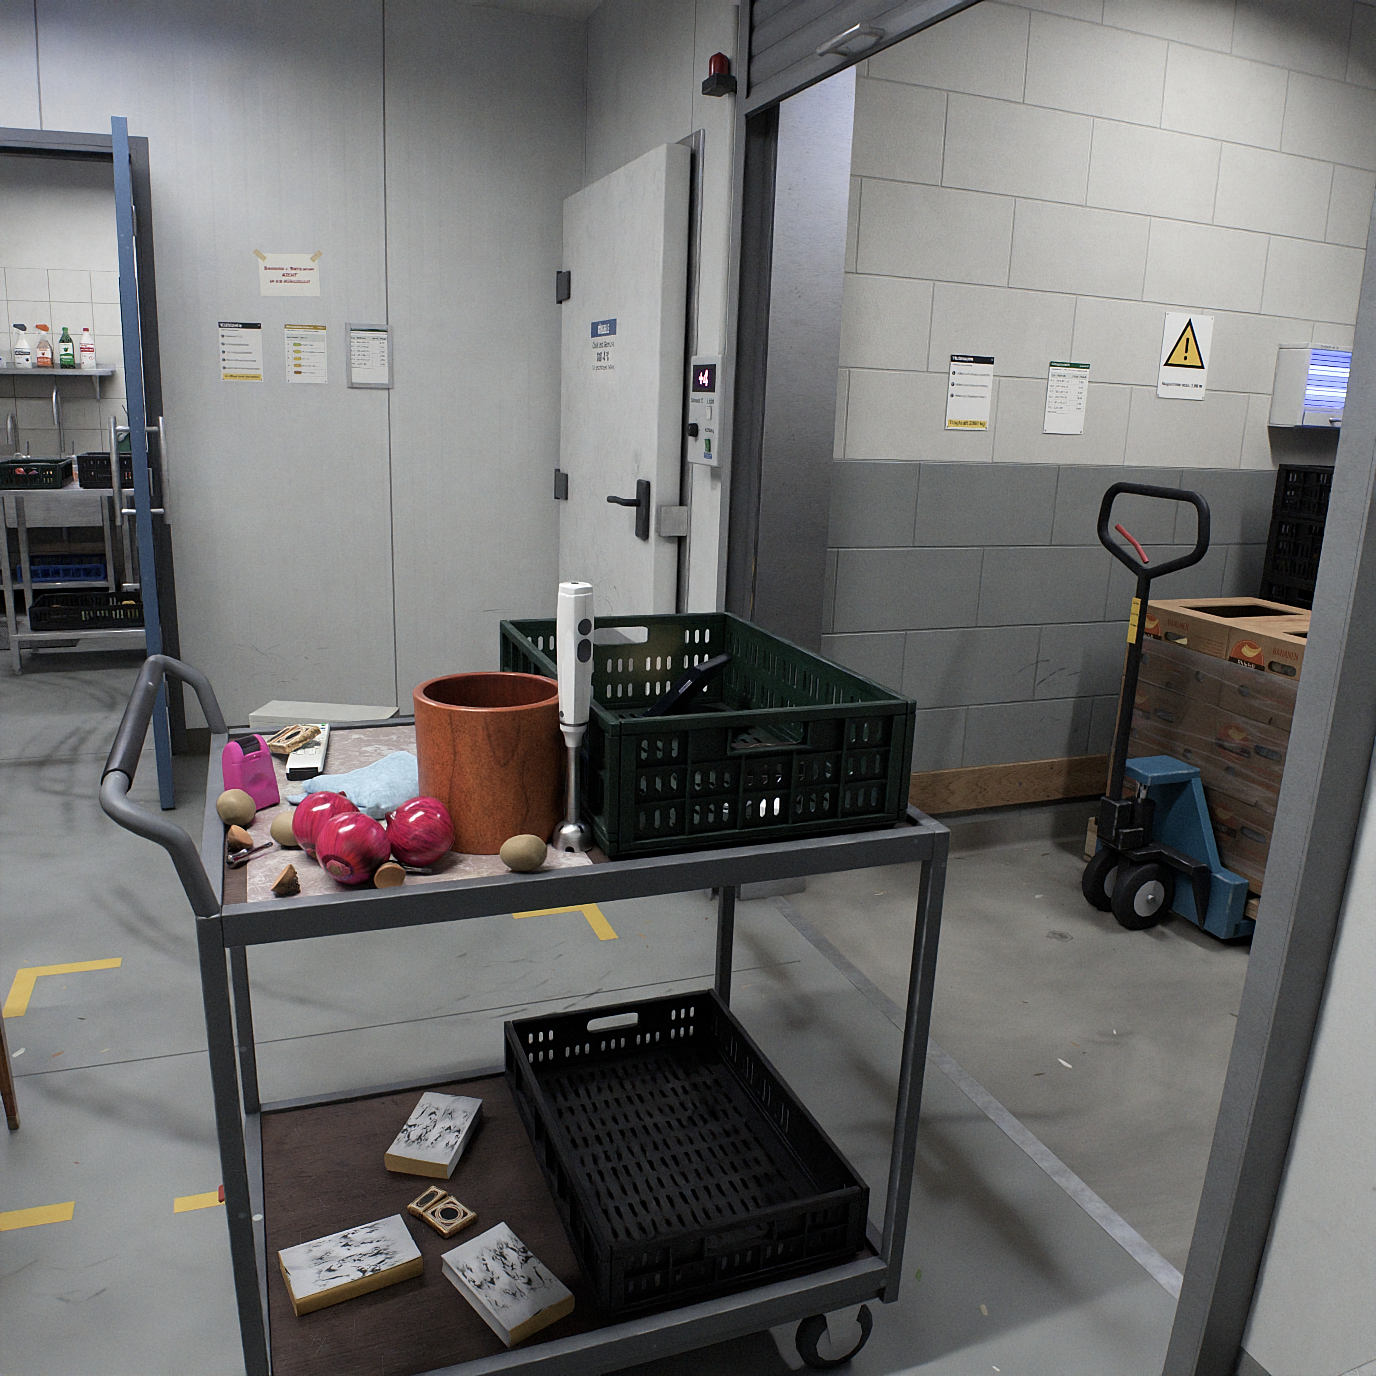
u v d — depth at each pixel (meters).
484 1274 1.522
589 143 4.222
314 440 4.237
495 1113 1.920
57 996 2.600
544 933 3.029
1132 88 3.203
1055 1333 1.745
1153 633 3.381
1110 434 3.477
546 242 4.358
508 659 1.805
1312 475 3.446
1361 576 1.274
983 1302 1.807
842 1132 2.239
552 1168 1.732
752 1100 1.948
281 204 3.991
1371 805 1.364
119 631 5.531
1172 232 3.376
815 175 2.810
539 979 2.789
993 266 3.186
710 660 1.774
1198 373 3.538
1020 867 3.578
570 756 1.316
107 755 4.303
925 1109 2.321
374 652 4.520
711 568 3.337
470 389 4.397
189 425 4.068
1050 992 2.808
